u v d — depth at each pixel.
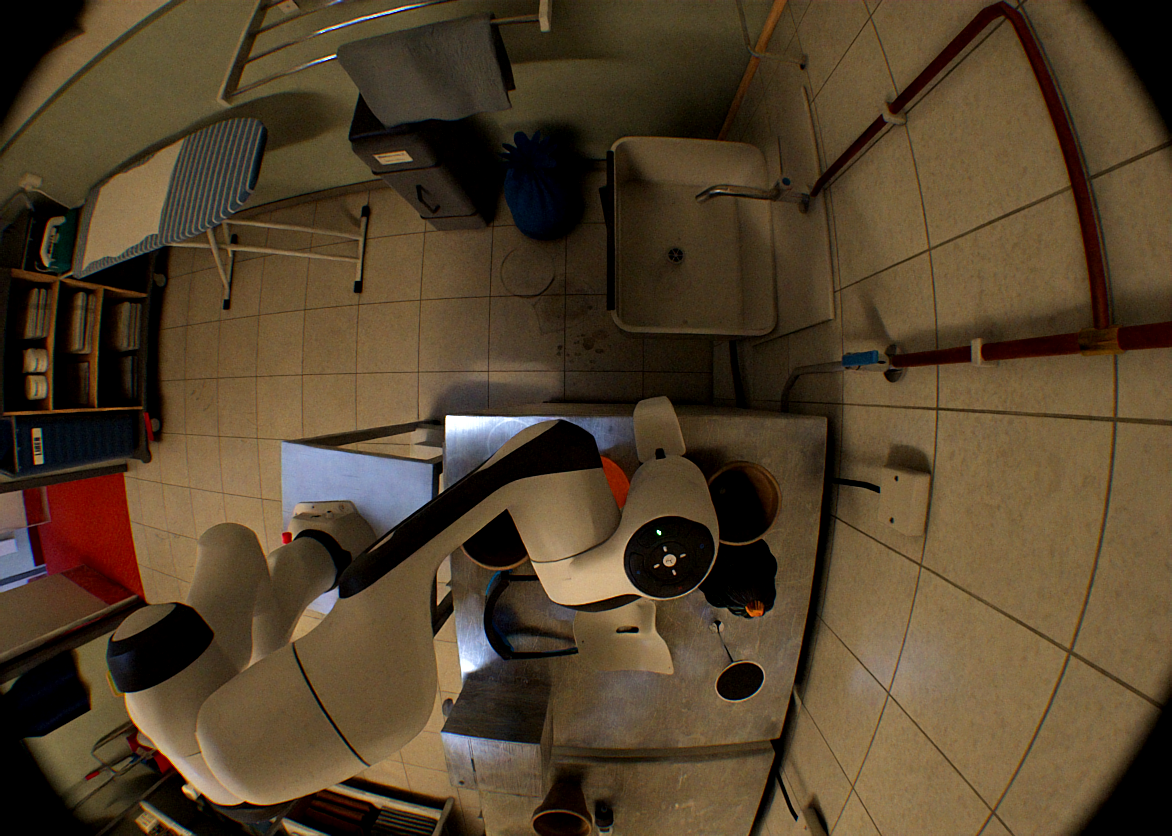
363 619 0.259
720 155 0.996
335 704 0.219
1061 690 0.193
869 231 0.565
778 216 0.907
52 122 0.577
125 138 0.849
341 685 0.227
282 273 1.765
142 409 1.667
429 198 1.342
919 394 0.475
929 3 0.290
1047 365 0.264
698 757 0.679
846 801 0.466
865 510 0.599
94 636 1.410
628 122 1.316
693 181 1.144
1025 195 0.259
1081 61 0.141
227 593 0.427
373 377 1.757
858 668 0.547
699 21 0.808
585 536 0.370
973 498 0.365
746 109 1.055
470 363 1.731
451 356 1.734
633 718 0.671
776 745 0.784
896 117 0.416
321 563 0.664
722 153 0.985
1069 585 0.218
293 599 0.580
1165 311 0.134
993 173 0.295
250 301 1.781
